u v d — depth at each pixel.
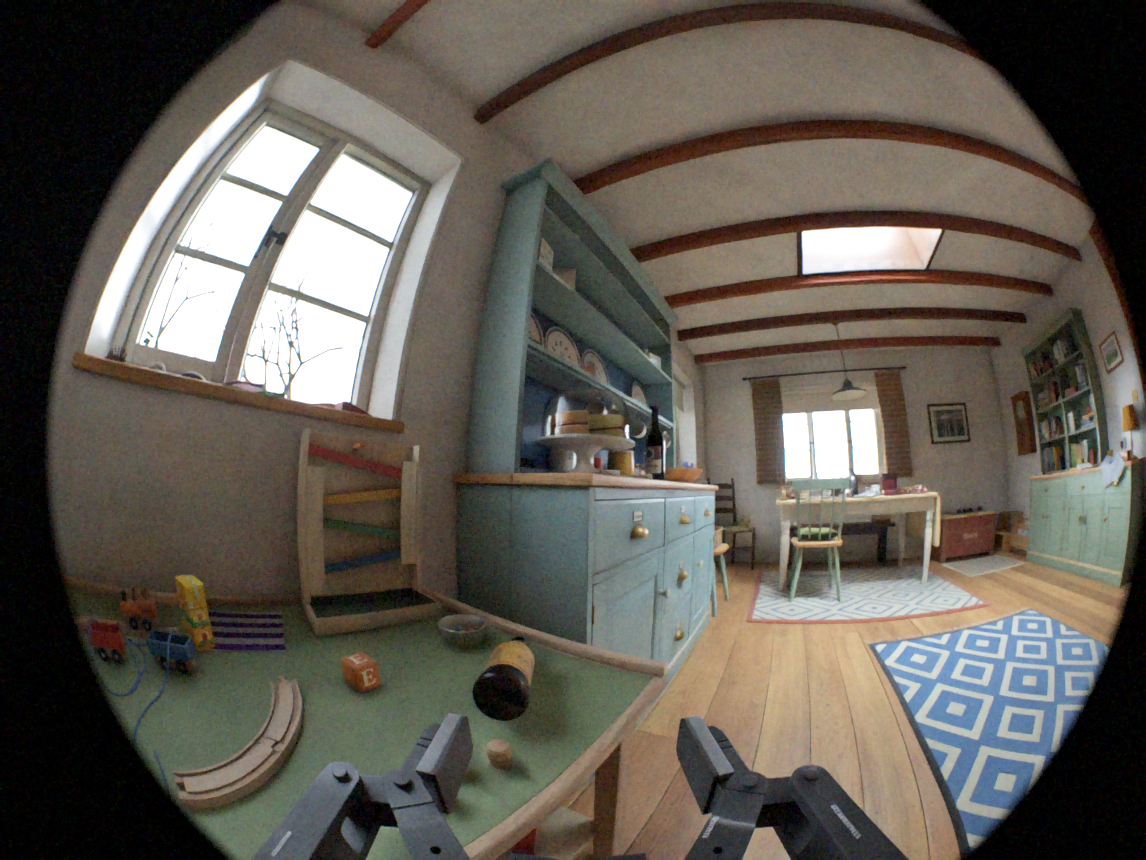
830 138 0.814
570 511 0.740
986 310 1.518
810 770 0.052
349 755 0.170
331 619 0.416
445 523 0.906
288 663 0.275
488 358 0.994
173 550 0.251
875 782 0.353
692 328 3.161
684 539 1.372
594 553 0.732
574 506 0.737
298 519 0.473
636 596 0.929
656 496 1.085
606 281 1.525
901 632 1.161
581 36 0.587
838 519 3.117
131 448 0.173
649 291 1.879
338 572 0.539
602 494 0.774
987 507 2.039
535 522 0.786
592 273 1.460
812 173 1.135
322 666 0.307
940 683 0.607
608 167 1.337
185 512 0.293
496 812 0.156
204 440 0.347
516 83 0.802
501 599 0.816
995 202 0.542
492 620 0.595
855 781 0.398
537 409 1.287
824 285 1.989
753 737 0.757
